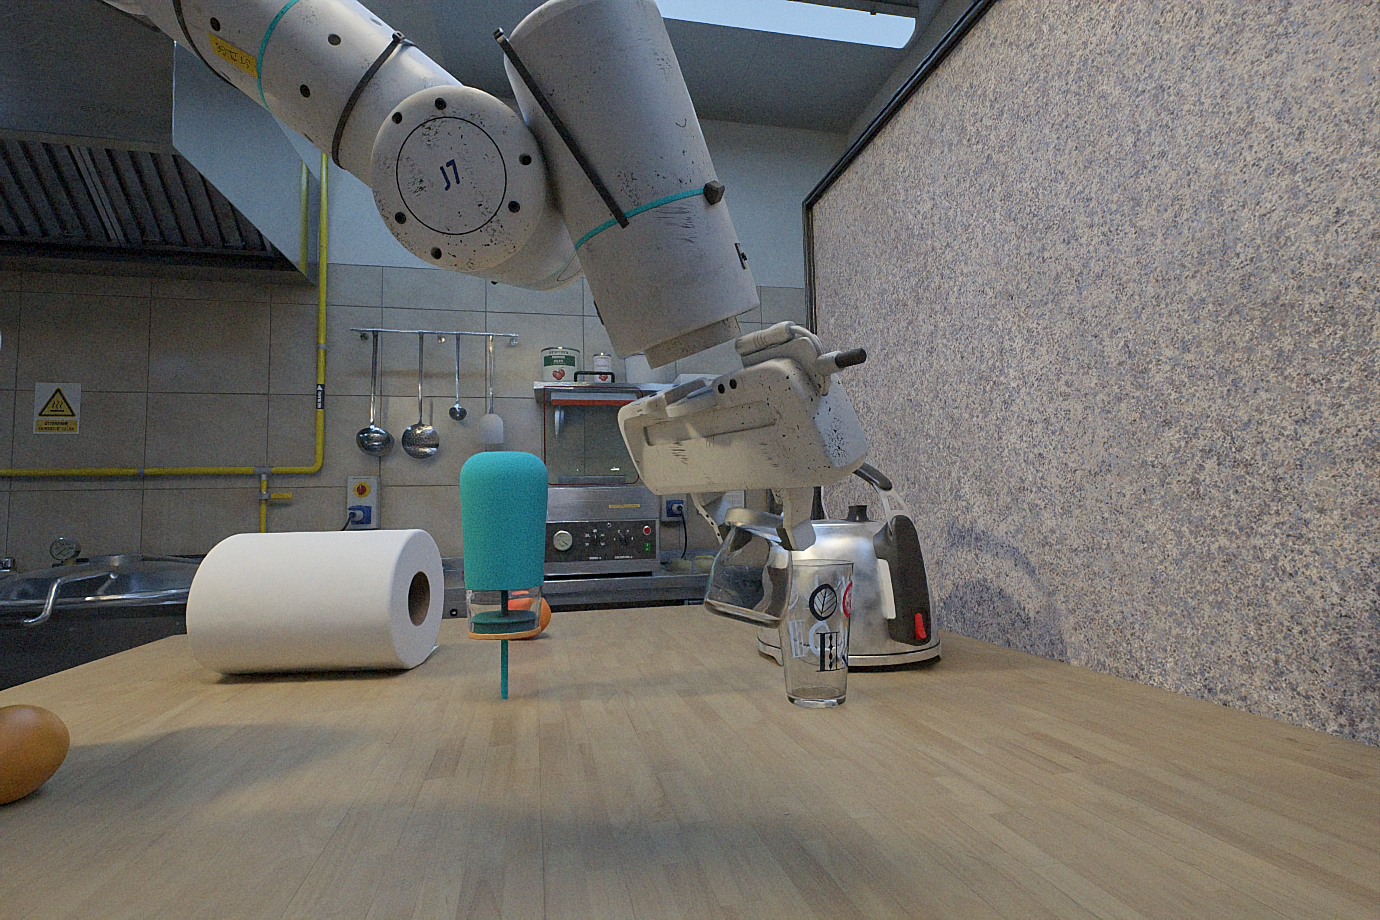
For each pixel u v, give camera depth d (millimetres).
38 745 502
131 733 661
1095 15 817
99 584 1855
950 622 1095
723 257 393
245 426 2655
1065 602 861
